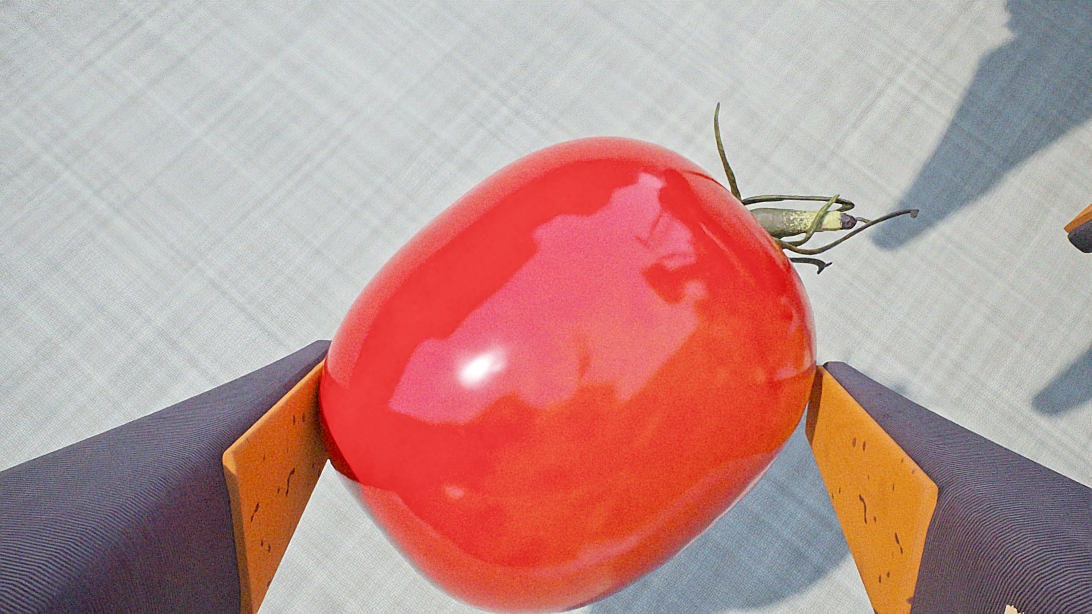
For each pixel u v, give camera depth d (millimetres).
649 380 89
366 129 229
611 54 242
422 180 225
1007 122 244
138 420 85
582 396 88
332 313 212
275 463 91
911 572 81
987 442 86
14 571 56
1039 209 235
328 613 189
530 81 237
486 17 243
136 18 235
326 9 241
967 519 73
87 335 206
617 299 90
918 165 237
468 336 90
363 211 221
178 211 218
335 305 212
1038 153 241
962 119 243
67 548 60
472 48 239
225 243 216
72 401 200
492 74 237
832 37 249
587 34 244
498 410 88
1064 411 216
